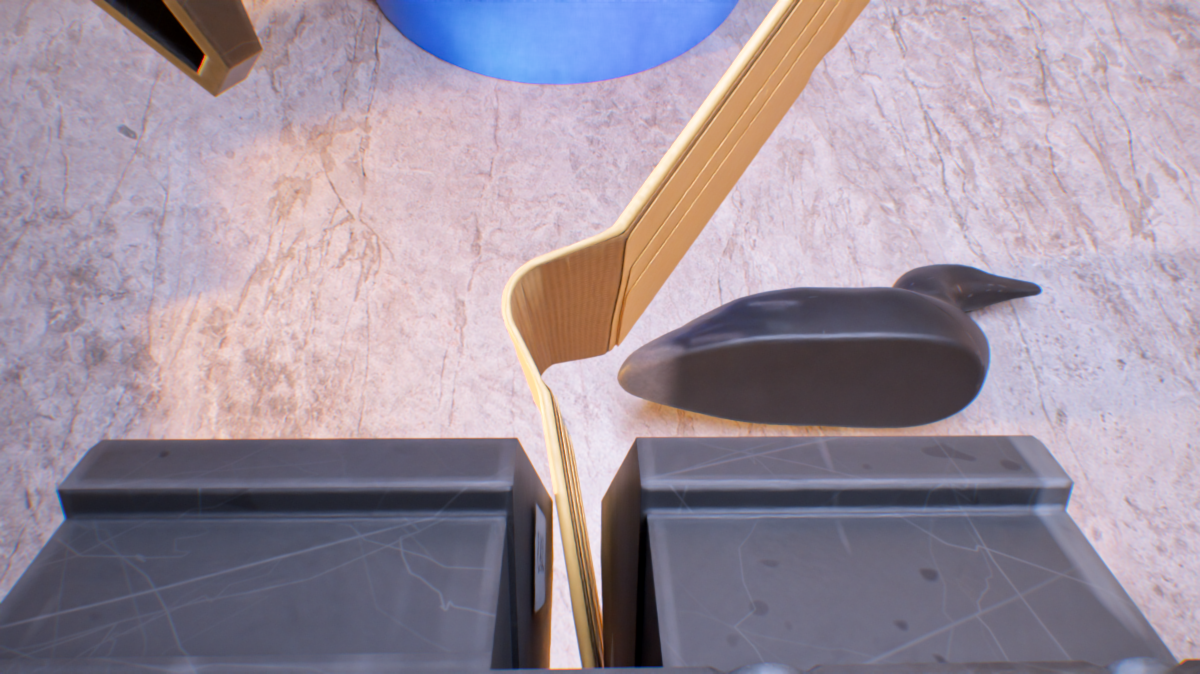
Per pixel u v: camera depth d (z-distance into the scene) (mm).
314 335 495
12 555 434
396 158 557
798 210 542
